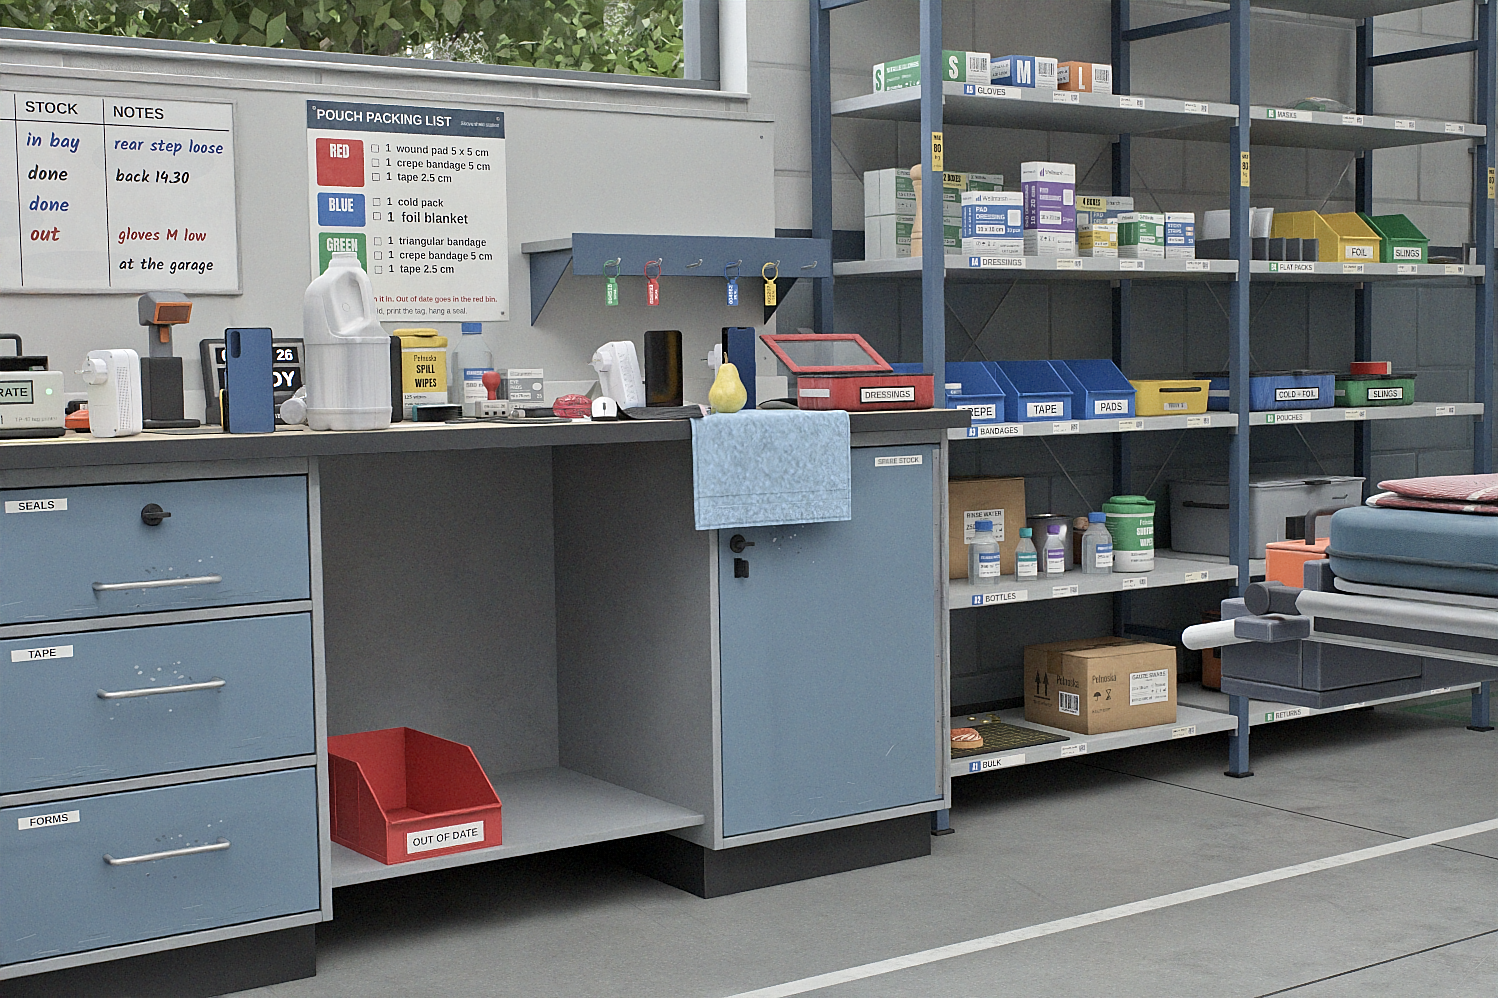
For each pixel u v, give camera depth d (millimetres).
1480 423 4959
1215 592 5059
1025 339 4658
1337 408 4707
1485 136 4905
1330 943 3250
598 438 3290
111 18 29426
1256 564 4511
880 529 3688
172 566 2947
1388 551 1986
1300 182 5164
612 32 28919
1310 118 4539
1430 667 2215
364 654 3730
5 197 3317
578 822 3486
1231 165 4435
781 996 3023
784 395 4186
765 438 3468
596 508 3797
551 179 3898
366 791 3262
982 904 3510
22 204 3333
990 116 4314
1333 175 5234
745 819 3548
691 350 4098
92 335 3416
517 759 3922
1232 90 4421
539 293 3852
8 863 2835
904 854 3822
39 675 2846
